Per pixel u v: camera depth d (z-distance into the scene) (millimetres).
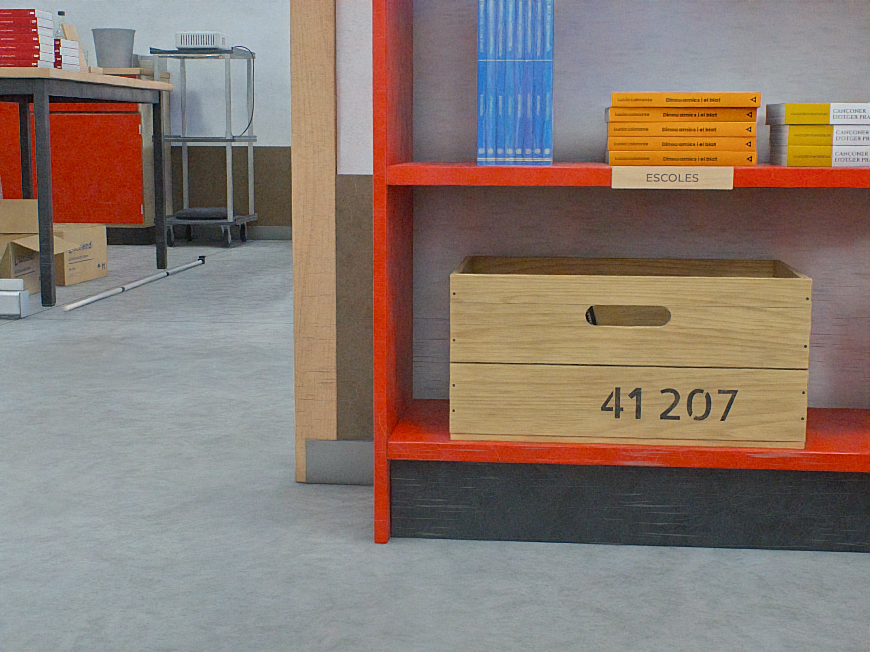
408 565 1702
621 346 1738
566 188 1993
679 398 1739
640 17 1949
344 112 2031
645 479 1774
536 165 1746
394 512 1814
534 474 1788
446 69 1987
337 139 2037
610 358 1741
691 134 1755
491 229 2013
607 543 1791
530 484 1790
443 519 1809
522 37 1725
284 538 1814
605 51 1960
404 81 1893
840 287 1973
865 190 1951
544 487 1789
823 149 1727
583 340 1741
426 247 2026
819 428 1856
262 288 4759
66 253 4804
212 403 2723
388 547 1776
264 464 2221
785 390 1724
